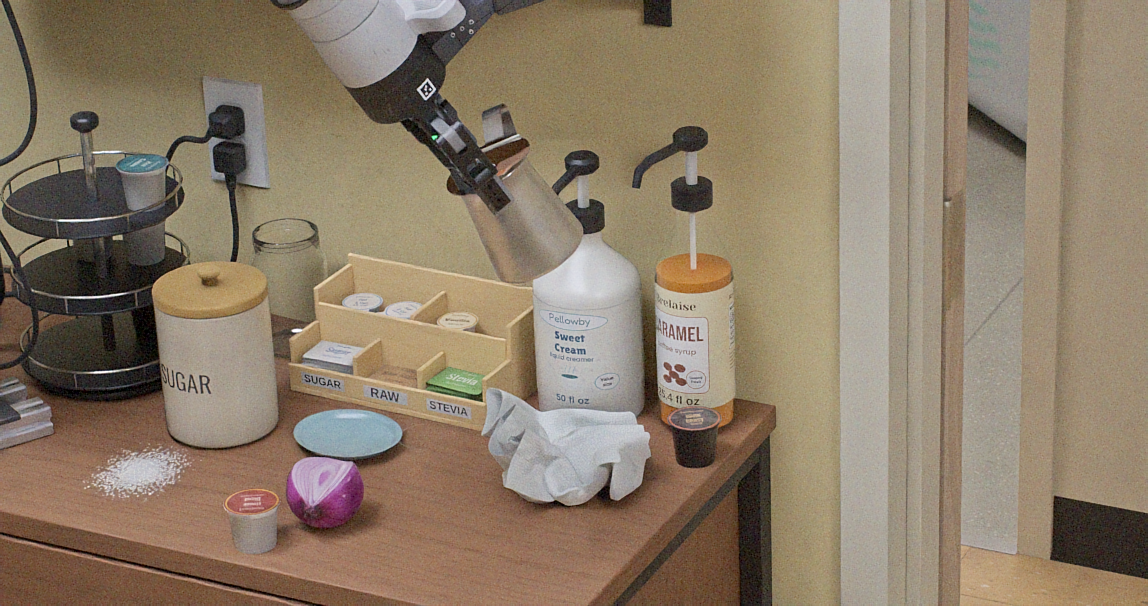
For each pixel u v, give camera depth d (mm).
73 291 3095
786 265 2981
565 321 2956
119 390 3105
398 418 3046
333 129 3155
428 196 3136
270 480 2938
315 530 2847
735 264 3006
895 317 2955
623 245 3055
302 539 2832
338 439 3000
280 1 2425
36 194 3113
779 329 3013
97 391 3104
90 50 3254
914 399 3020
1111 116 4229
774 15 2878
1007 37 5827
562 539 2815
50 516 2889
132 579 2860
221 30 3167
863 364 2972
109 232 3019
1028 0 5736
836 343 2991
